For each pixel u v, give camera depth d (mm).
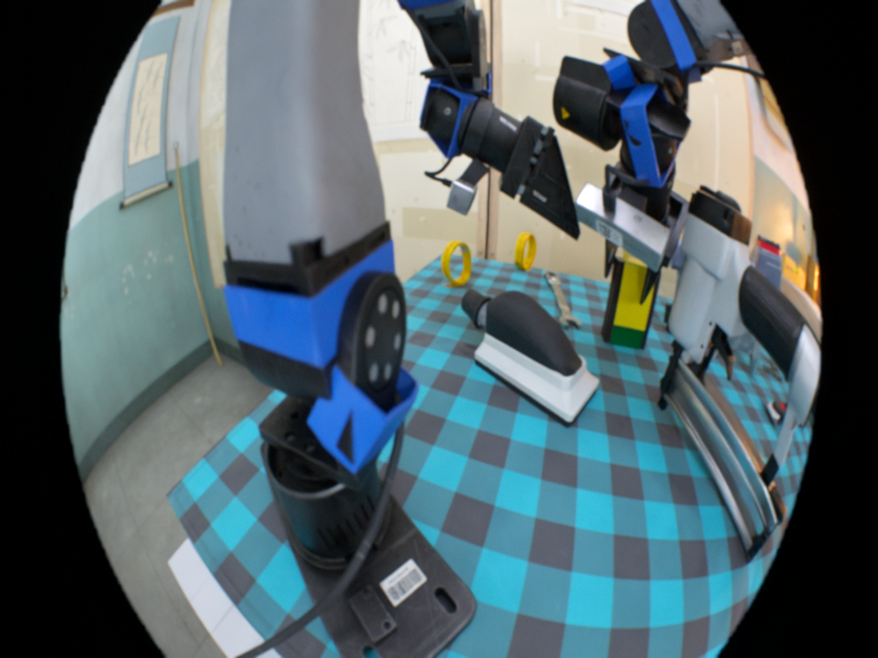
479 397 280
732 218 133
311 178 81
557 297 468
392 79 687
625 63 165
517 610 127
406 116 714
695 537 132
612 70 175
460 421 254
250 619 104
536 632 115
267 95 71
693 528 138
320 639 108
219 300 1495
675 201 235
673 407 223
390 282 123
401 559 145
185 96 1051
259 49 65
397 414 112
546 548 157
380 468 211
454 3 192
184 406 1227
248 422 236
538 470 209
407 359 332
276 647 96
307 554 135
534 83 578
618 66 170
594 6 439
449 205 302
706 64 103
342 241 98
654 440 218
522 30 535
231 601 110
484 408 268
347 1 74
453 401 276
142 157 854
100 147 476
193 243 1416
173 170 1144
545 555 153
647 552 138
